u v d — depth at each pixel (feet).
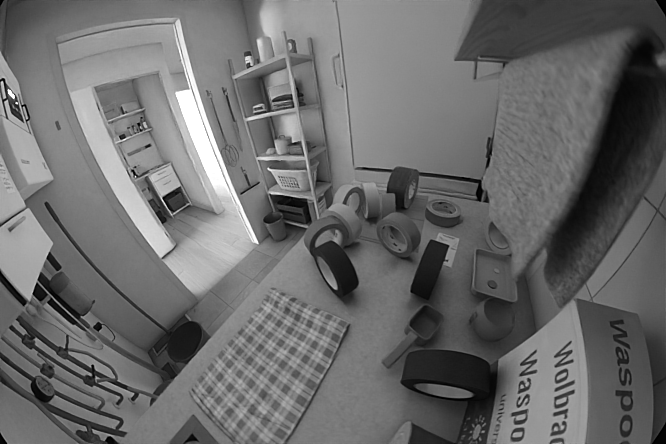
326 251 1.163
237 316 1.258
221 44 3.779
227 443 0.606
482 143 1.939
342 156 5.401
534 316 0.853
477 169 2.136
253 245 6.612
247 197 5.849
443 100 1.909
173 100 5.979
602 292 0.390
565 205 0.186
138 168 8.487
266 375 0.902
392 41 1.775
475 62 1.044
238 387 0.846
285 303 1.257
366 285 1.351
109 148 4.320
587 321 0.239
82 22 1.107
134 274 3.253
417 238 1.337
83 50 2.371
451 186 2.450
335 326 1.083
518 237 0.334
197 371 0.927
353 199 2.086
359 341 1.029
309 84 4.557
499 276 1.159
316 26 3.545
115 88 6.167
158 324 3.568
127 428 1.046
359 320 1.140
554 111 0.202
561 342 0.289
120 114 6.865
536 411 0.244
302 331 1.108
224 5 3.351
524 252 0.293
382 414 0.696
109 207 2.683
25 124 0.851
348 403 0.764
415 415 0.661
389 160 2.709
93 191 2.365
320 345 1.020
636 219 0.263
